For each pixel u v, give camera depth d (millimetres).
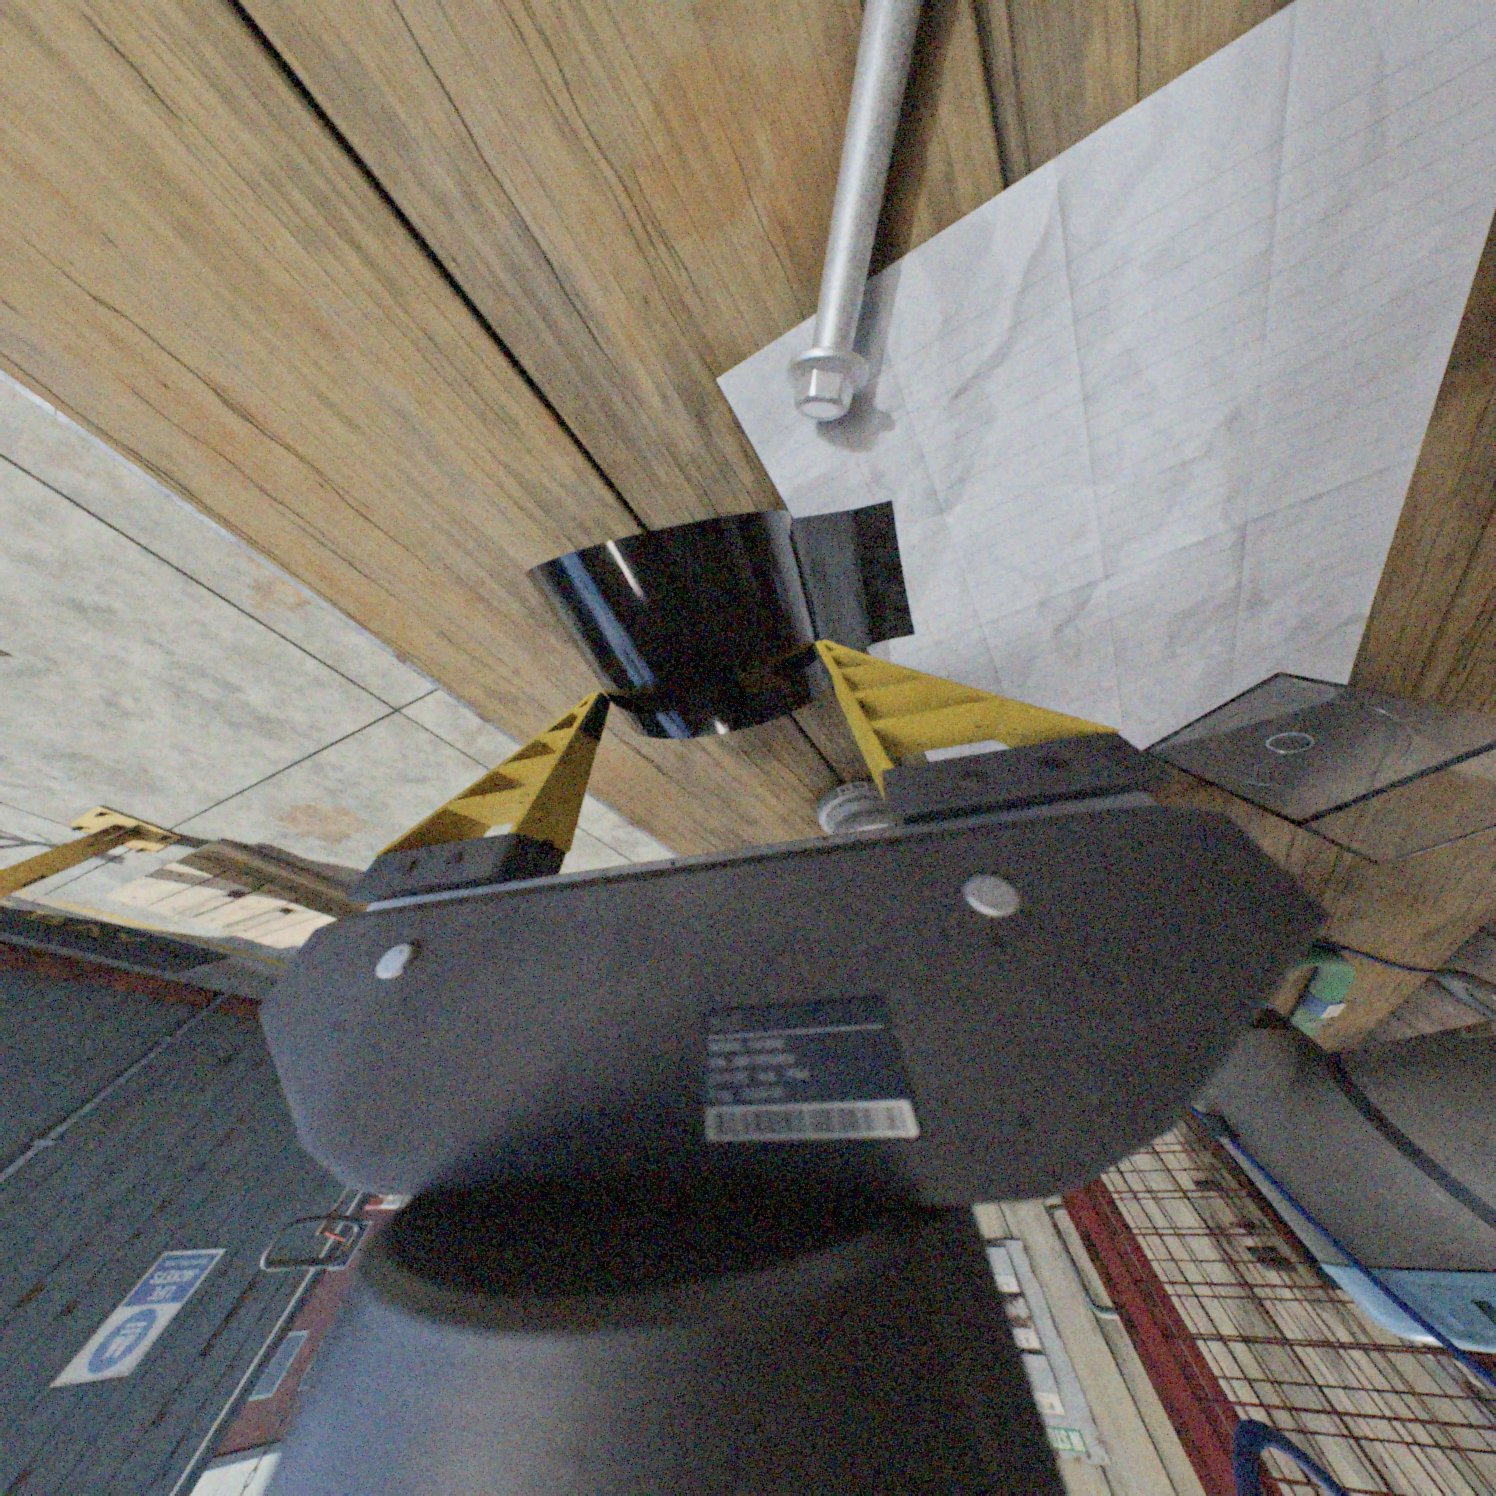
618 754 227
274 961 2361
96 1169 2061
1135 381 126
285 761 1332
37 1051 2100
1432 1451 1048
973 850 50
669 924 53
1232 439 135
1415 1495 1018
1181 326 118
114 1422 1802
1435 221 106
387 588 167
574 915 58
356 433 134
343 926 70
